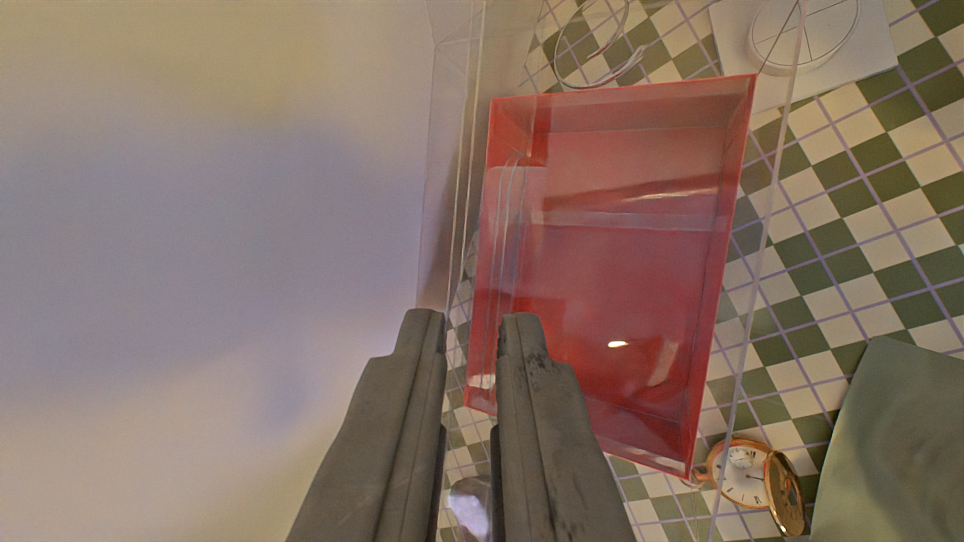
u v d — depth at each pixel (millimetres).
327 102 162
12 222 98
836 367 222
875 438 214
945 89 195
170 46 112
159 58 111
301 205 170
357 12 159
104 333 123
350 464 52
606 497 50
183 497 172
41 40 91
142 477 152
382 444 55
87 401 126
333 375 233
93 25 97
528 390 70
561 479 52
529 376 73
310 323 201
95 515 142
